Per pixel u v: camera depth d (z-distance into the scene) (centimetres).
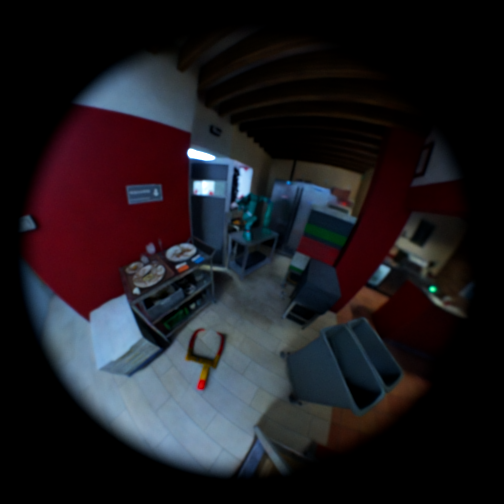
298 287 135.8
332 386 33.9
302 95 57.5
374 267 103.2
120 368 39.7
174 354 83.9
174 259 92.2
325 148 150.4
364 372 33.3
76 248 39.6
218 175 135.9
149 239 94.1
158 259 92.2
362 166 154.2
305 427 37.6
